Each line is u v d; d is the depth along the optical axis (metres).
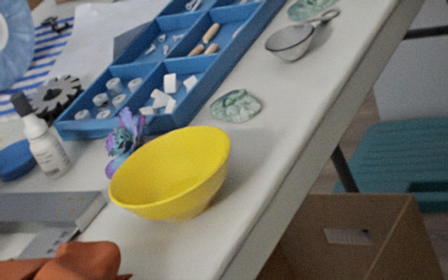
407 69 2.107
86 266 0.672
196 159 0.801
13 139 1.022
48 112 0.996
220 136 0.777
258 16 0.993
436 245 1.803
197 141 0.800
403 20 0.965
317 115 0.820
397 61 2.112
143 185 0.797
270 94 0.879
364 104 2.327
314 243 1.710
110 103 0.987
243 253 0.724
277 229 0.763
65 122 0.950
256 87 0.902
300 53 0.904
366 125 2.245
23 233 0.846
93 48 1.138
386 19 0.931
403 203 1.547
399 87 2.135
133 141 0.847
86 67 1.098
